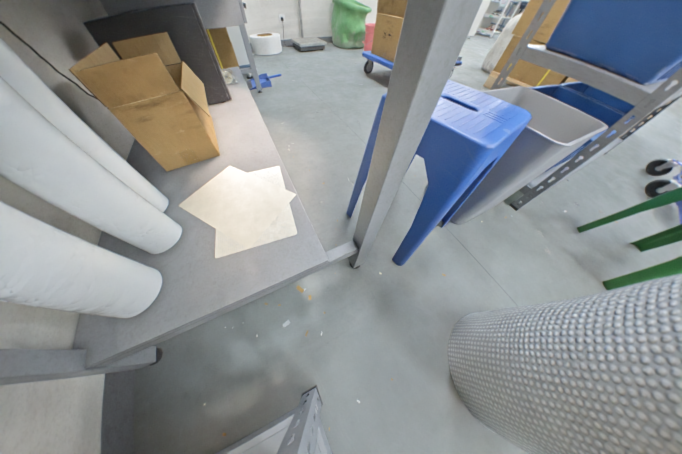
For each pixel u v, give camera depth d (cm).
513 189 57.0
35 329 27.2
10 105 15.7
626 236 72.1
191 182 55.3
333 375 44.4
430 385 43.6
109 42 54.6
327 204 76.8
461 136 28.4
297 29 240.1
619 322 19.0
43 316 29.2
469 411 40.6
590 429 18.0
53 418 24.5
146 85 39.9
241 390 41.9
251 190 53.7
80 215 26.4
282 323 50.8
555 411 21.9
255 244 43.5
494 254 65.4
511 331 32.9
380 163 23.8
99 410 31.8
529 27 52.6
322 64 196.5
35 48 38.4
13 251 16.2
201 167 59.5
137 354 38.7
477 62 238.3
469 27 12.3
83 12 59.4
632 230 74.2
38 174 19.8
